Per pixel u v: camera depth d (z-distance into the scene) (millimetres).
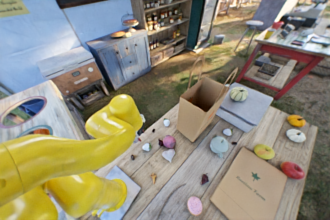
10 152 151
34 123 896
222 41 3121
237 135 694
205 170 585
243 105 707
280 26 1787
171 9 2485
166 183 561
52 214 237
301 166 571
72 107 1560
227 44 3172
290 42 1424
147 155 650
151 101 1950
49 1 1350
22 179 151
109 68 1840
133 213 496
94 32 1812
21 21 1292
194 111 501
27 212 215
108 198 393
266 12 3349
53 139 187
